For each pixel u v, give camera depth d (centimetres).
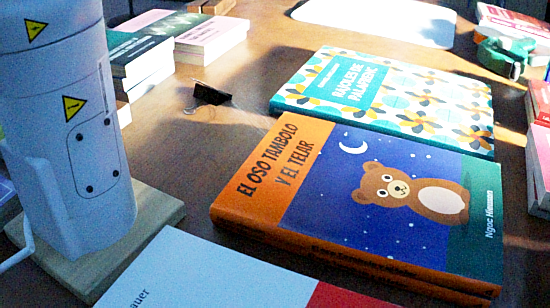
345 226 33.4
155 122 51.4
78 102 25.8
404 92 54.7
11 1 20.9
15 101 23.8
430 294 30.4
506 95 60.1
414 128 47.5
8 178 42.0
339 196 36.3
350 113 49.8
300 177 38.3
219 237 36.4
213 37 65.7
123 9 398.8
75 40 23.8
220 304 28.4
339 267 33.2
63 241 29.9
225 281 30.0
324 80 56.8
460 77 59.8
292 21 82.9
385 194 36.5
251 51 69.6
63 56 23.6
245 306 28.3
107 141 29.4
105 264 31.3
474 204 35.3
